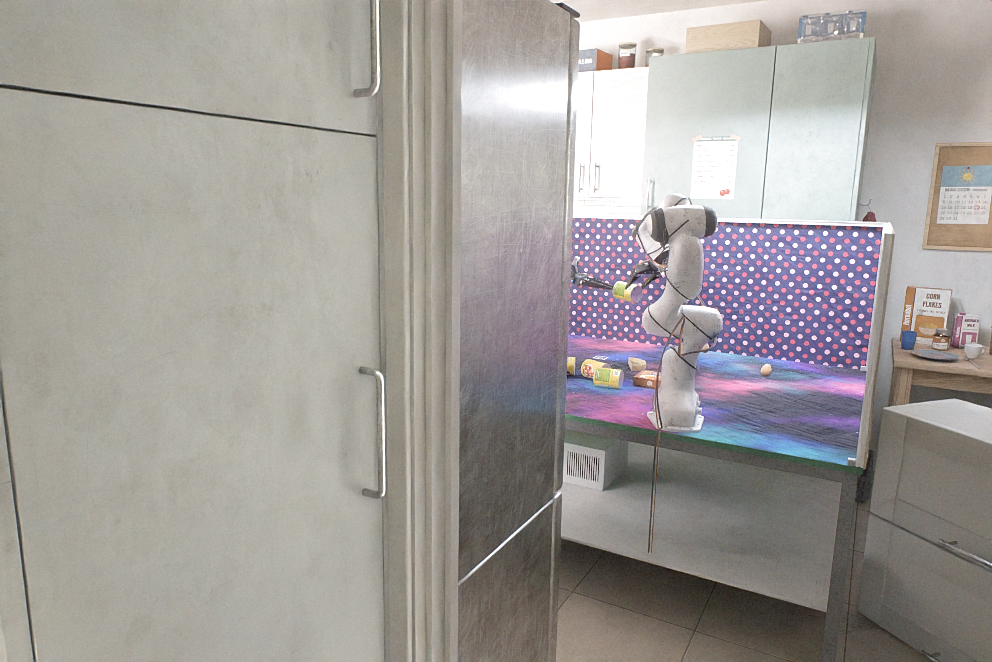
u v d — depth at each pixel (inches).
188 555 28.35
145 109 24.67
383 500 39.88
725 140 129.35
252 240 29.51
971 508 79.84
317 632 35.99
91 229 23.44
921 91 131.84
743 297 127.00
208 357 28.17
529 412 61.21
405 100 35.52
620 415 91.45
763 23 131.47
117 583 25.69
